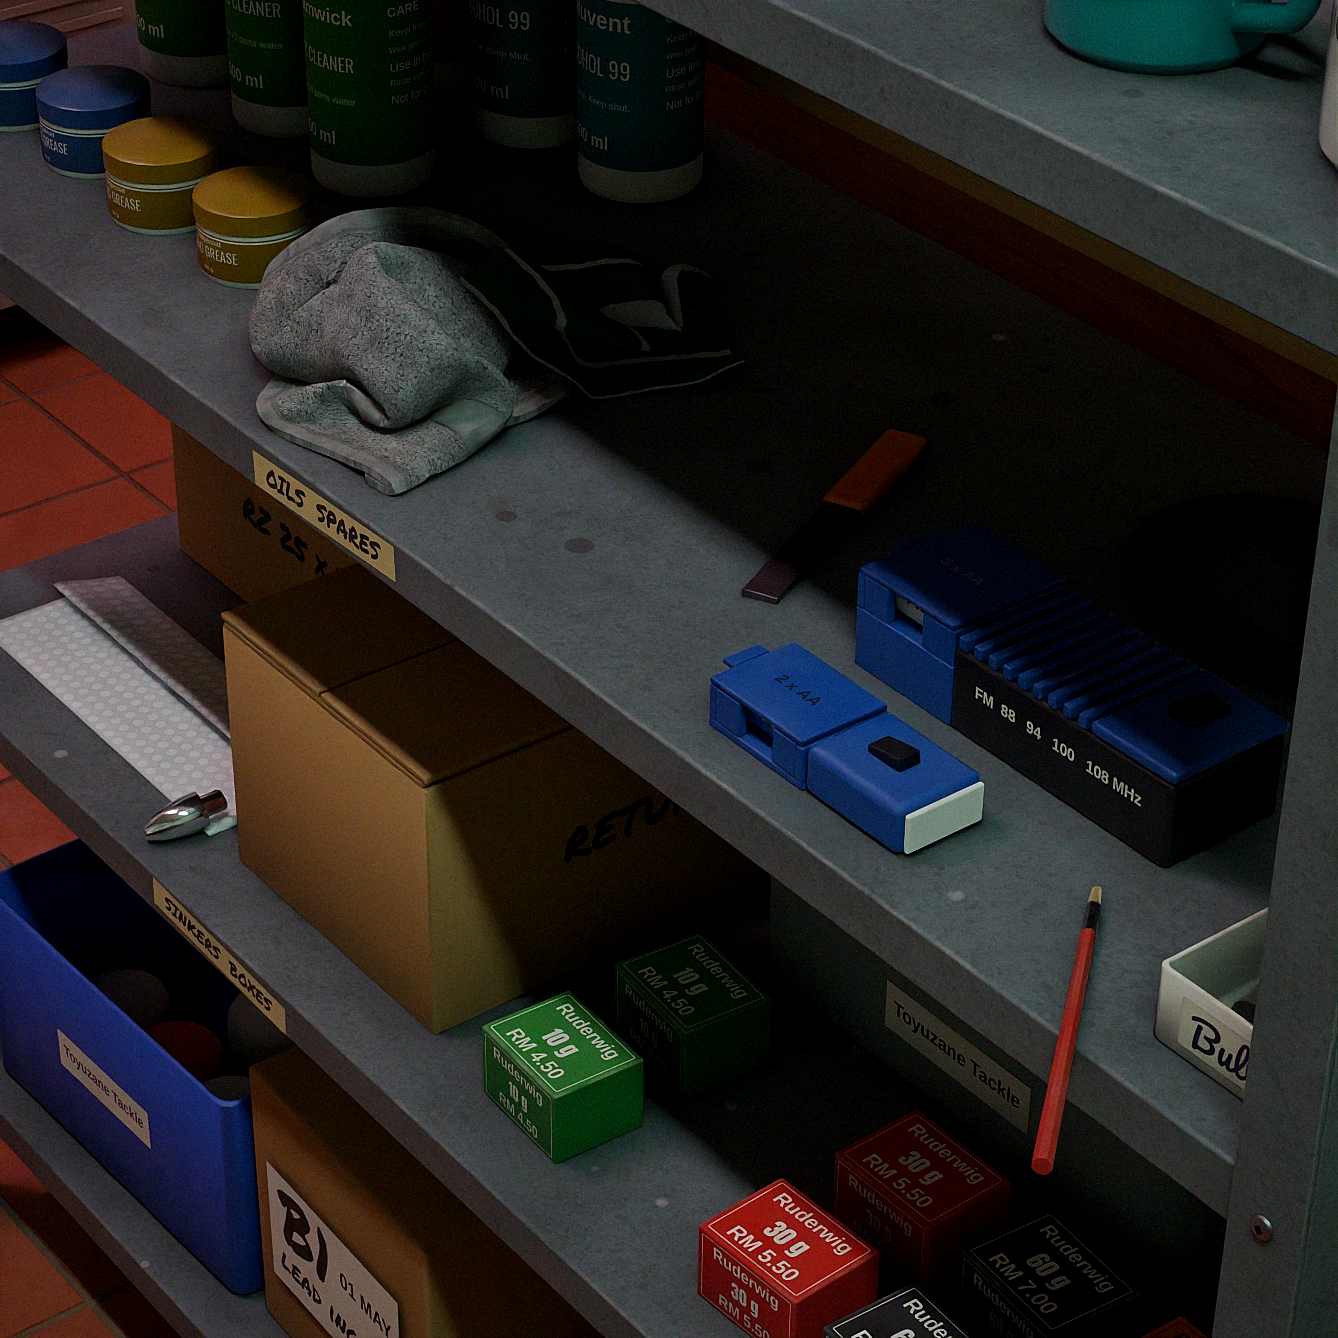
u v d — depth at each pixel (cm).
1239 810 136.9
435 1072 179.0
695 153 187.6
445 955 179.3
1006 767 141.6
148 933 236.6
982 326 175.4
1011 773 141.3
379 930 182.7
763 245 183.2
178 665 210.0
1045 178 111.5
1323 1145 116.5
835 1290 160.1
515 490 160.7
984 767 141.6
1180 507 158.7
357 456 161.8
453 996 181.1
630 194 187.1
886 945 134.4
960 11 119.3
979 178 180.3
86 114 187.3
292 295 167.9
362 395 163.9
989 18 118.8
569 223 185.3
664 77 183.5
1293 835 111.8
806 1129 175.4
